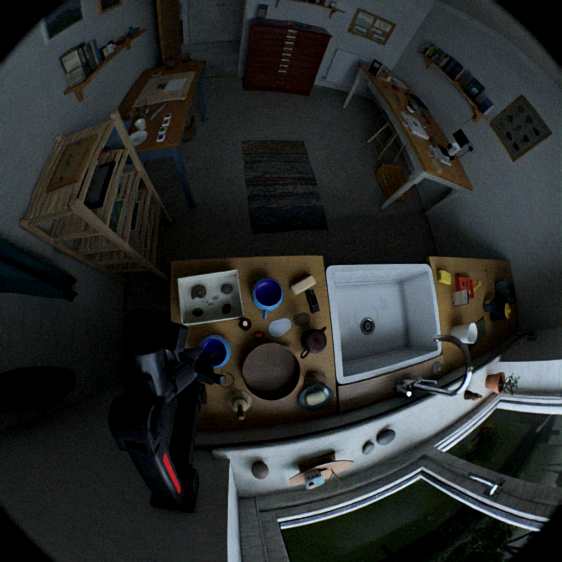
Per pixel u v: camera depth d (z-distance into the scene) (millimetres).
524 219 958
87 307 994
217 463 470
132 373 248
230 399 660
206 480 384
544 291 818
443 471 401
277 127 2061
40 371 453
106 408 755
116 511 186
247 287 757
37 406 384
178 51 1461
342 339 1018
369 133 2333
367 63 1874
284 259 800
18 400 266
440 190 1914
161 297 1532
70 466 253
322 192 1960
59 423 446
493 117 906
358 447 562
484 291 1006
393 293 1119
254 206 1803
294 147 2024
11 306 393
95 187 703
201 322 651
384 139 2370
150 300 1511
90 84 574
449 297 922
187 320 696
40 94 249
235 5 1630
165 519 216
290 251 1781
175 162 1143
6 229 345
